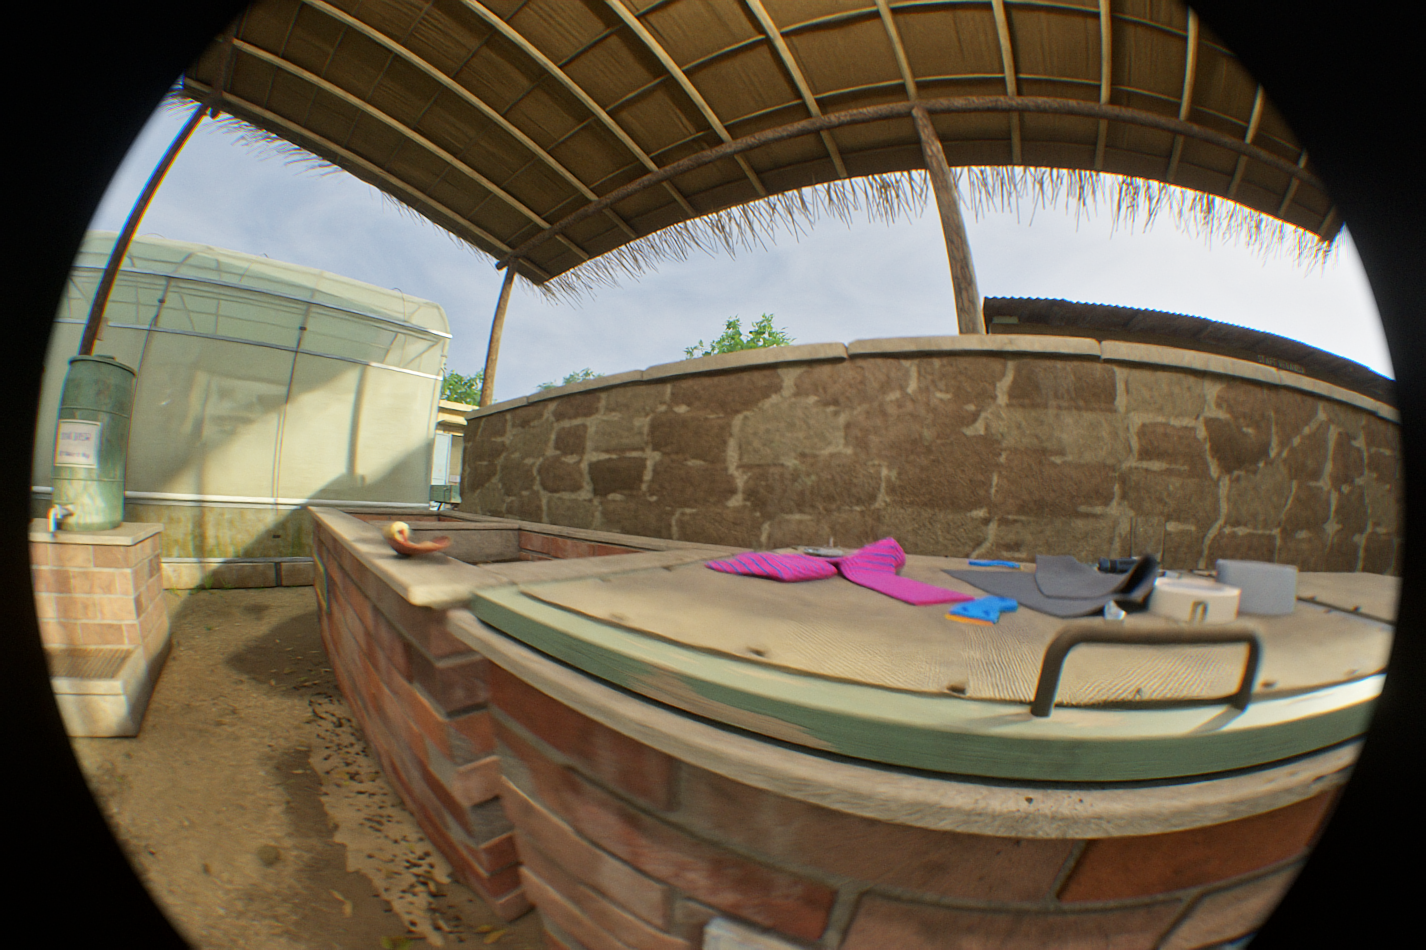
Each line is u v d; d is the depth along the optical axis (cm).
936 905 12.6
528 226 197.7
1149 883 6.1
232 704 57.1
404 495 265.8
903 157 127.5
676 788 21.2
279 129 63.2
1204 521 52.9
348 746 70.0
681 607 29.8
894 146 123.0
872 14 62.4
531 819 29.0
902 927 12.9
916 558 70.5
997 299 255.4
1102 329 230.6
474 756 41.5
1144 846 7.1
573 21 72.2
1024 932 9.3
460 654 41.6
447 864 47.7
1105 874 7.9
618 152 146.9
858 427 103.7
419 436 273.8
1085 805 8.5
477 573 47.5
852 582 43.5
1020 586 39.1
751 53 90.1
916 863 13.5
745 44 85.1
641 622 25.2
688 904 20.0
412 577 39.8
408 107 93.6
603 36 80.7
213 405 121.0
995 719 12.6
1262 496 40.3
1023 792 10.4
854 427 104.3
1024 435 81.6
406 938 27.0
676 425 132.5
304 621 138.3
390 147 114.2
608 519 147.4
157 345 69.3
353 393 219.4
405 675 44.6
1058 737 10.3
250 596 140.3
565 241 211.0
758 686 17.3
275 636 111.6
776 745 16.2
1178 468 58.2
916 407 95.6
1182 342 183.6
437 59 73.0
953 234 91.4
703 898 19.3
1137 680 11.9
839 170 141.4
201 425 114.4
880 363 100.1
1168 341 192.7
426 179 145.3
